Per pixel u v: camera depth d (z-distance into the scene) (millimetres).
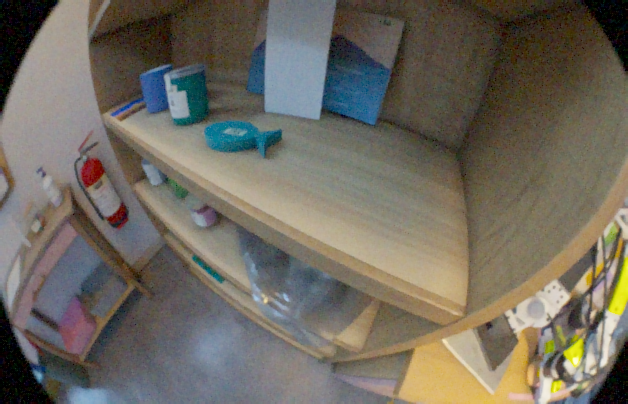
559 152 69
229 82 480
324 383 843
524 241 94
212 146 234
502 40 163
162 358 734
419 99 318
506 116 161
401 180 239
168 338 835
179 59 491
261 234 188
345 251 162
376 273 151
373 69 290
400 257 164
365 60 287
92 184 521
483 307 110
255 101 370
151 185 602
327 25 216
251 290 430
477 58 215
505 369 217
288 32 230
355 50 284
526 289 79
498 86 188
